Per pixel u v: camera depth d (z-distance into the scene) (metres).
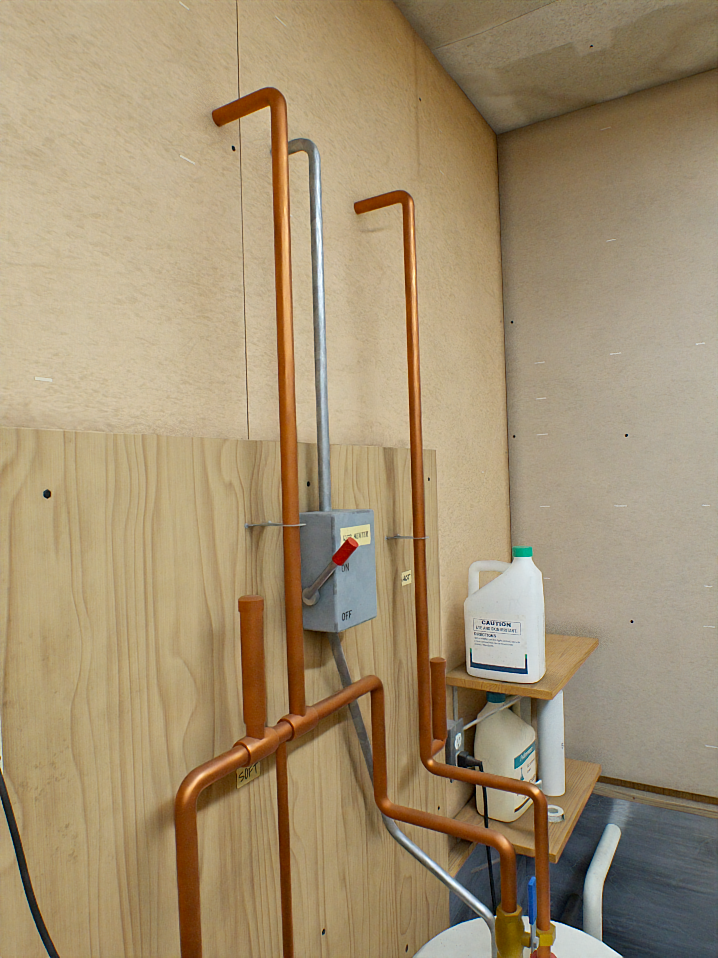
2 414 0.598
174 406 0.781
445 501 1.465
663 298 1.632
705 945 1.571
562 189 1.760
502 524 1.796
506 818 1.421
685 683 1.619
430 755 1.100
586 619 1.746
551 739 1.537
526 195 1.813
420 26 1.390
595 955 1.013
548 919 0.995
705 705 1.595
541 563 1.809
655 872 1.632
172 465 0.709
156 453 0.691
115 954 0.624
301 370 1.006
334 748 0.965
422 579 1.098
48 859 0.569
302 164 1.023
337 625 0.849
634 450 1.676
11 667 0.547
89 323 0.681
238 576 0.796
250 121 0.916
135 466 0.666
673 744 1.635
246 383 0.897
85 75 0.682
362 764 1.032
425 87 1.439
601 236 1.709
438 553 1.303
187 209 0.807
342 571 0.861
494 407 1.766
